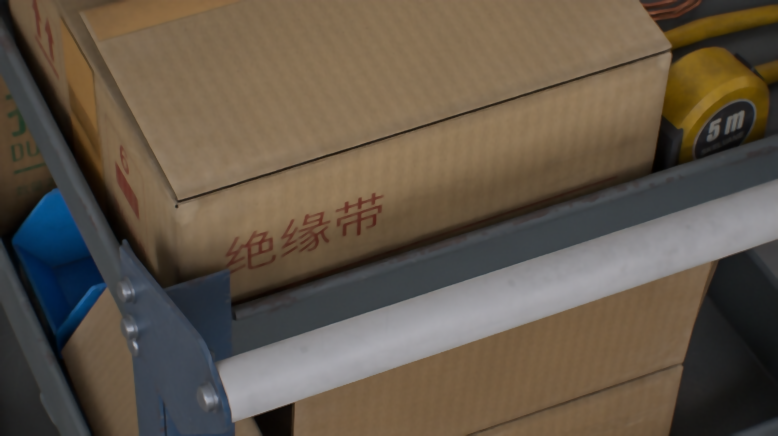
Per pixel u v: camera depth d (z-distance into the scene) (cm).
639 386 118.7
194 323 93.5
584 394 116.8
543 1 99.6
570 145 100.0
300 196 93.3
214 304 93.3
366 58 96.1
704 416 134.9
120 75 94.1
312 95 94.2
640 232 89.3
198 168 90.8
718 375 137.6
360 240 97.4
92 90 98.0
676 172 102.6
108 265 99.7
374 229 97.4
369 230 97.2
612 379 116.9
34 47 108.2
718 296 141.5
